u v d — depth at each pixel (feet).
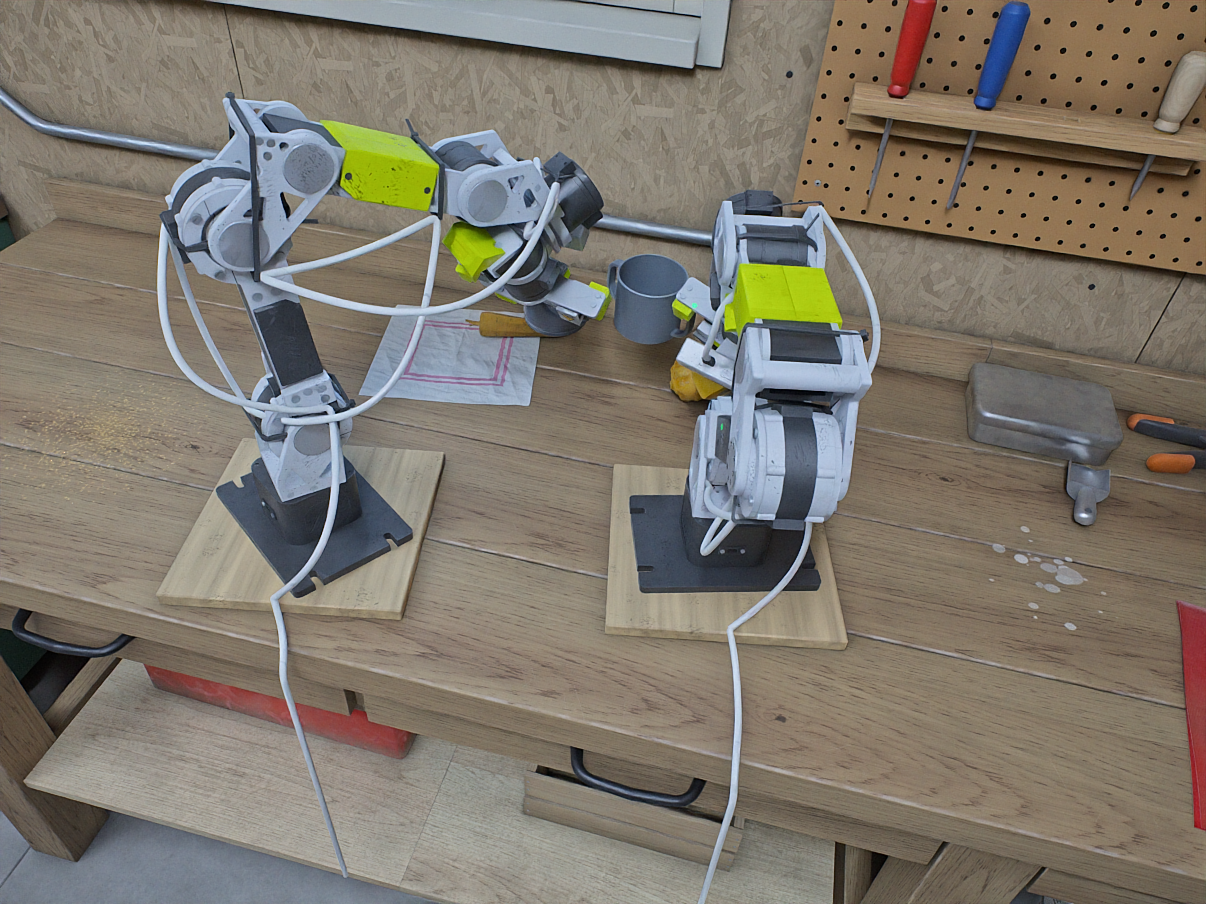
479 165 2.362
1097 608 2.872
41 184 4.435
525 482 3.166
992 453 3.466
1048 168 3.185
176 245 2.108
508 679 2.531
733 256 2.270
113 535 2.858
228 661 3.039
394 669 2.533
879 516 3.141
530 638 2.645
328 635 2.610
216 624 2.616
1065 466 3.426
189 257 2.115
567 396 3.570
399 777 4.477
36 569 2.734
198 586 2.658
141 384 3.464
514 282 2.732
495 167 2.363
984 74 2.932
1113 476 3.403
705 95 3.382
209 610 2.654
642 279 3.320
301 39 3.624
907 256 3.602
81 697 4.783
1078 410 3.445
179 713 4.679
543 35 3.287
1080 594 2.914
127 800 4.307
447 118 3.692
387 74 3.632
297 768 4.482
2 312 3.782
